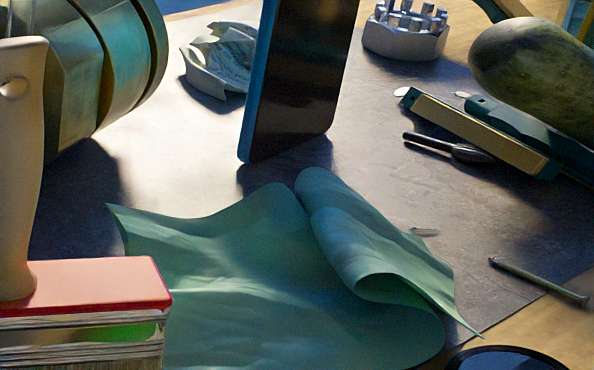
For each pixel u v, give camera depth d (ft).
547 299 1.829
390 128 2.296
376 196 2.048
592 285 1.881
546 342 1.725
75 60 1.767
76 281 1.307
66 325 1.275
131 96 1.949
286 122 2.098
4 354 1.277
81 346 1.301
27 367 1.299
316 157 2.149
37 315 1.257
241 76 2.396
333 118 2.224
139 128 2.164
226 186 2.013
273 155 2.120
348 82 2.468
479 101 2.288
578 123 2.094
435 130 2.314
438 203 2.053
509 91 2.035
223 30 2.420
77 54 1.773
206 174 2.042
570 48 2.035
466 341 1.703
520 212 2.062
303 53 2.029
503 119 2.239
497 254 1.926
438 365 1.644
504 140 2.159
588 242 1.998
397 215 1.998
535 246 1.964
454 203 2.061
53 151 1.826
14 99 1.132
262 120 2.032
